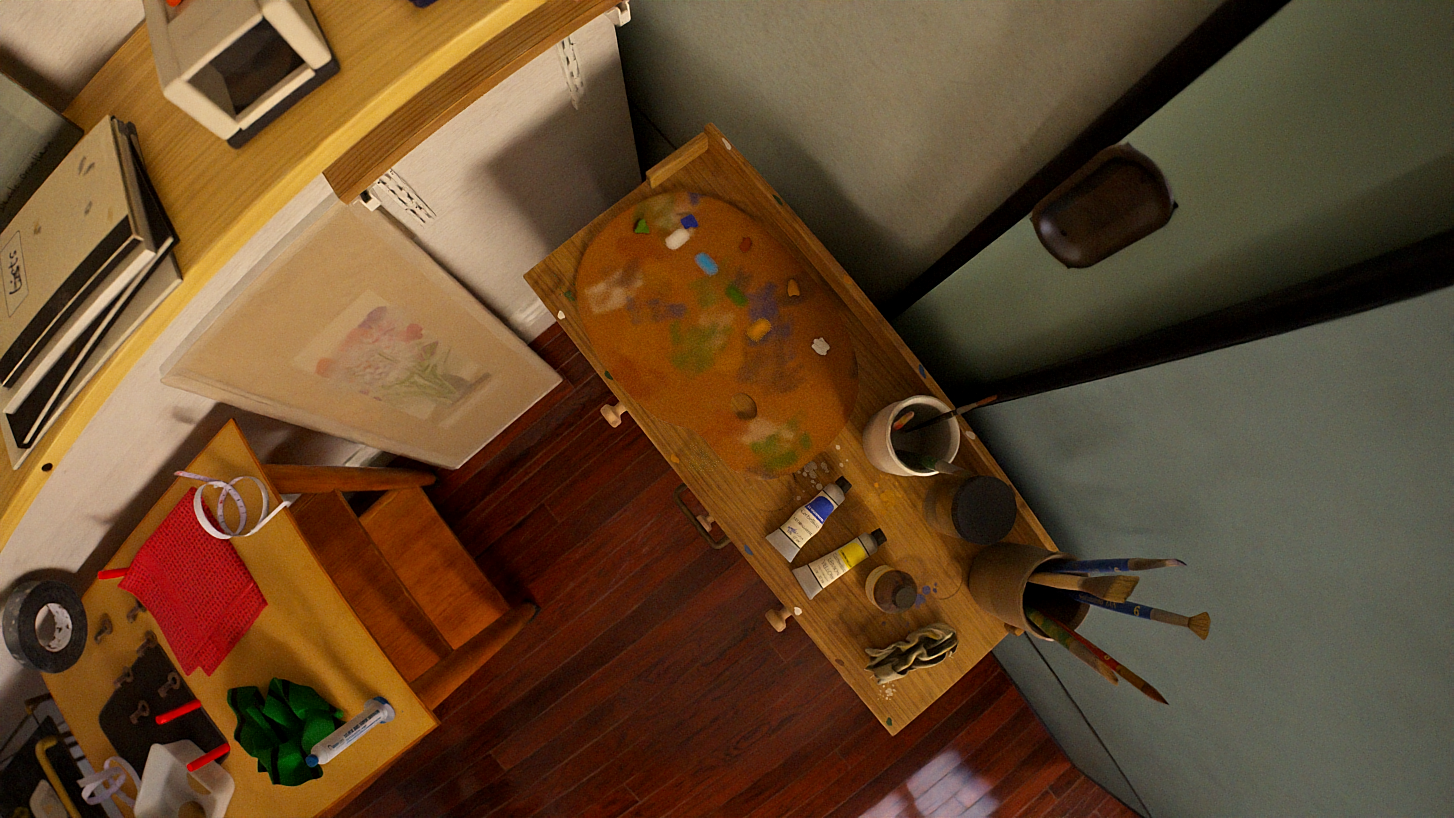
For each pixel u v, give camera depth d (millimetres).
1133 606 483
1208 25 211
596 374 1516
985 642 682
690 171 730
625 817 1420
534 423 1507
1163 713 689
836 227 816
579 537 1483
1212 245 297
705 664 1456
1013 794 1420
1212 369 321
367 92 304
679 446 702
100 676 732
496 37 478
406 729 734
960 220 567
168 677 725
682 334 708
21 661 606
